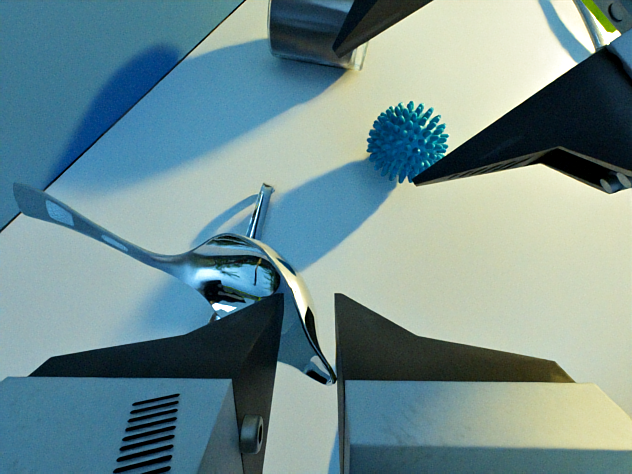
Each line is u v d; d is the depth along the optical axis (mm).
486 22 369
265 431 80
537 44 360
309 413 270
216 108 347
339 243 306
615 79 88
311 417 269
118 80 320
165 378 53
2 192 296
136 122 345
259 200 301
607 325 283
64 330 291
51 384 53
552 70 351
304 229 311
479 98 344
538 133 99
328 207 316
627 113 87
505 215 310
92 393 51
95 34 278
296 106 346
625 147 88
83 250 310
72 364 61
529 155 103
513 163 113
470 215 311
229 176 326
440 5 376
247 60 362
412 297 292
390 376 56
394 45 363
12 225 318
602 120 90
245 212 316
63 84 282
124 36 298
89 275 303
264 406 79
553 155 118
